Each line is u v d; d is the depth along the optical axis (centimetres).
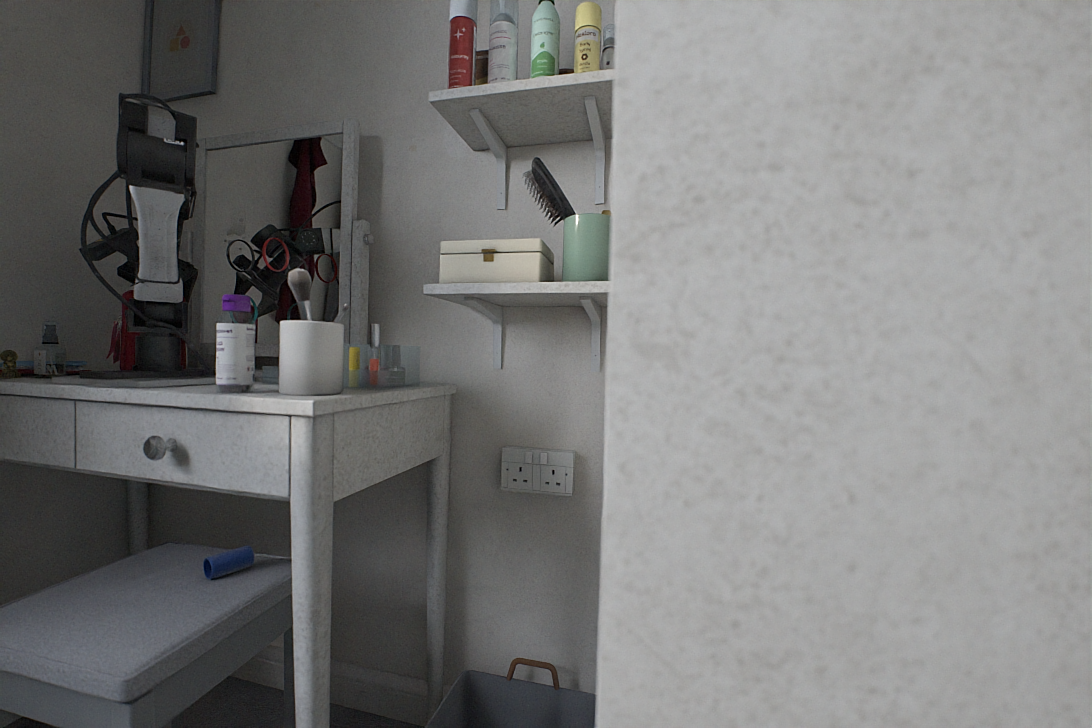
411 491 102.9
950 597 29.3
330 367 64.5
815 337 31.1
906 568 29.9
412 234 102.1
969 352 28.9
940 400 29.3
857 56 30.2
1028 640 28.2
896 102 29.7
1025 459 28.2
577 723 89.9
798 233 31.2
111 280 114.7
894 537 30.0
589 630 93.7
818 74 30.8
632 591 34.2
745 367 32.2
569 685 94.8
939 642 29.4
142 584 70.5
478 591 99.4
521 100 78.2
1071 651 27.6
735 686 32.5
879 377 30.2
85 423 68.6
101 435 67.8
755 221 31.9
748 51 31.8
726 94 32.2
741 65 31.9
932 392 29.4
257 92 111.9
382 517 104.7
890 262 29.9
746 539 32.3
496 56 77.9
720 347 32.5
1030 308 28.1
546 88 74.5
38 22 97.3
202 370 82.6
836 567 30.9
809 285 31.1
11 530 96.4
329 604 62.0
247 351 64.2
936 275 29.3
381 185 103.8
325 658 61.5
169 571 75.4
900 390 29.9
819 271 31.0
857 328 30.5
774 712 31.9
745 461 32.2
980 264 28.7
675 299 33.2
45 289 101.5
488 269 78.4
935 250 29.3
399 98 102.5
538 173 75.7
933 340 29.4
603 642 34.8
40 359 81.0
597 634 93.3
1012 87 28.1
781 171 31.4
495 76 78.0
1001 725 28.6
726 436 32.5
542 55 75.9
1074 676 27.6
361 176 105.0
